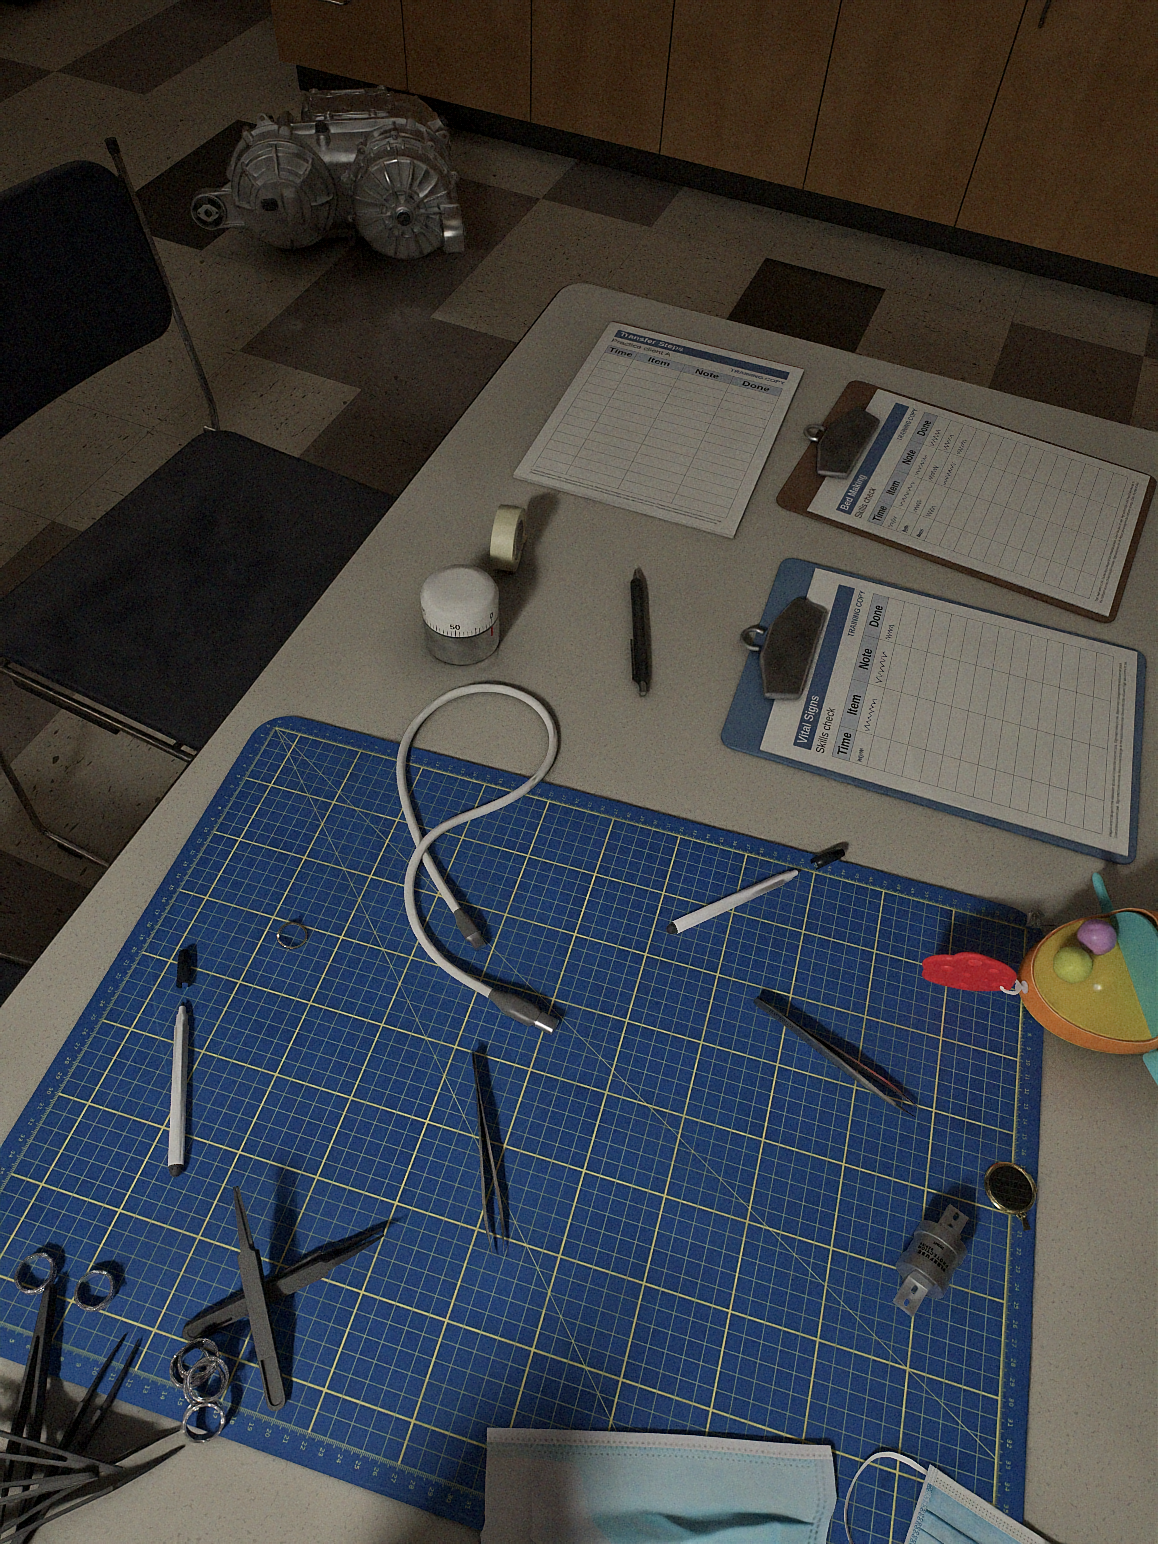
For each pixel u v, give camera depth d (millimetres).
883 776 840
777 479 1050
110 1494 555
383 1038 700
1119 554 1002
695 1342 605
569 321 1193
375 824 796
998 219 2583
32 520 2039
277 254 2616
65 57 3189
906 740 862
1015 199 2537
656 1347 603
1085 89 2327
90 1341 592
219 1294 609
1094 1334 619
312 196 2453
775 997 729
